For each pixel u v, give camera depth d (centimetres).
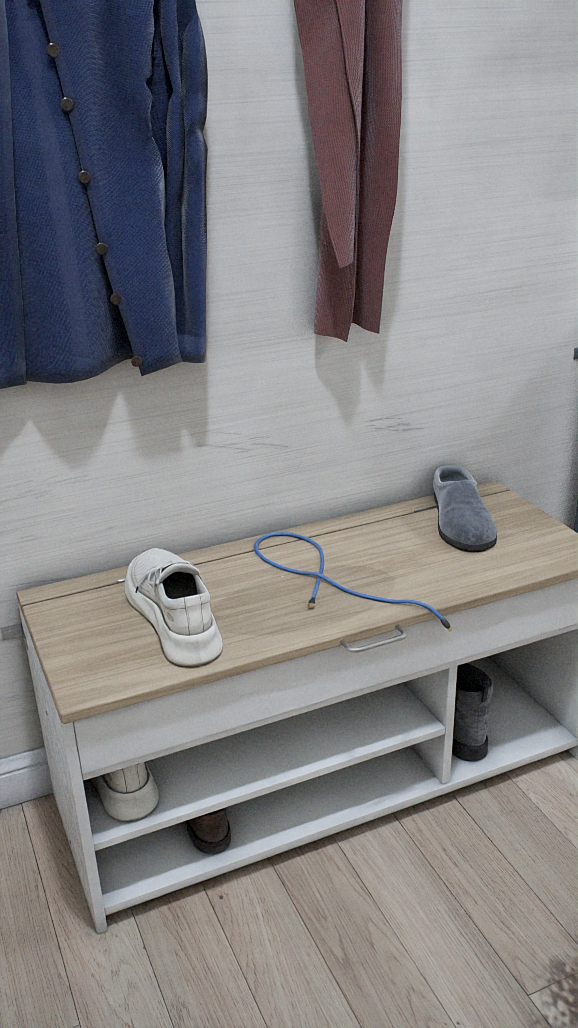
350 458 185.6
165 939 157.5
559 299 190.3
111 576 170.1
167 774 165.2
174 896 165.2
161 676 143.5
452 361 185.9
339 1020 143.9
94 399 159.6
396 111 150.8
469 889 164.8
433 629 161.1
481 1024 142.7
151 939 157.6
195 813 157.7
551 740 190.6
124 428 163.9
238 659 146.8
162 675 143.7
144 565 160.7
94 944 157.0
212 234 156.1
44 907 164.0
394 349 179.4
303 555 174.8
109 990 149.5
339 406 179.7
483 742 184.9
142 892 160.0
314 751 169.4
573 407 203.6
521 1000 146.0
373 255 163.1
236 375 168.4
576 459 210.3
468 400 191.5
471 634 165.3
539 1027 142.0
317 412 178.3
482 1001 146.0
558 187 179.4
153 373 161.9
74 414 159.2
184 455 170.7
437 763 180.3
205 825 164.3
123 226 143.8
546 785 186.5
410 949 154.5
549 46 166.7
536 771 190.1
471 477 189.5
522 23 162.9
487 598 161.6
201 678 143.8
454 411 191.2
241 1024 143.8
